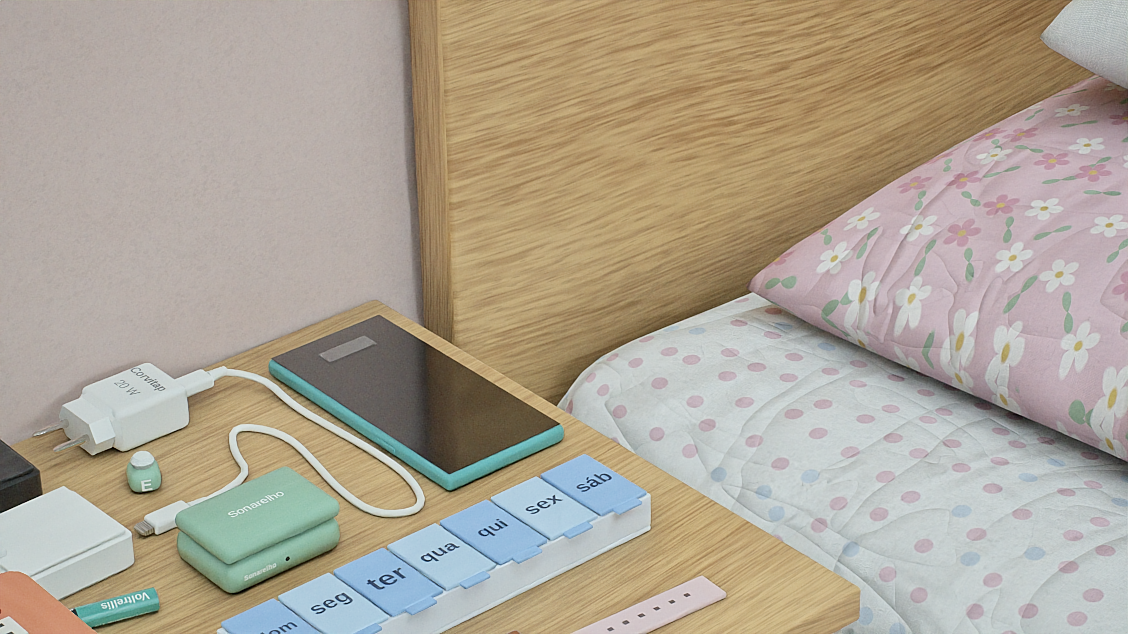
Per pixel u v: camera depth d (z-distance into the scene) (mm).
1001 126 1545
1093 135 1497
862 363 1486
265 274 1415
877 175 1650
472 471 1297
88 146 1312
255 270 1409
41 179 1301
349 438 1334
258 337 1427
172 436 1344
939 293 1431
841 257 1480
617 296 1538
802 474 1392
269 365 1390
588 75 1459
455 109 1405
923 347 1432
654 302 1560
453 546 1213
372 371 1376
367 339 1405
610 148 1490
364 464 1318
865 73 1608
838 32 1579
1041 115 1538
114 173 1328
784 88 1566
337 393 1358
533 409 1341
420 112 1418
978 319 1410
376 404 1348
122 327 1366
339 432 1339
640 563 1240
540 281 1493
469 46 1395
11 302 1316
